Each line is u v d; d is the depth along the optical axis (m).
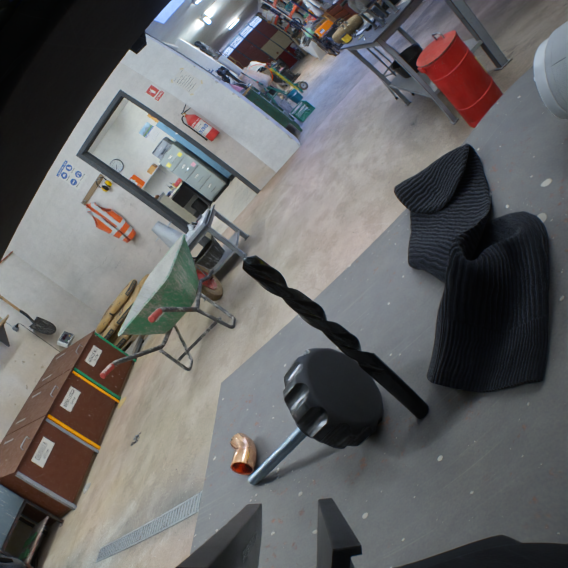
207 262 4.077
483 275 0.160
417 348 0.227
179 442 2.543
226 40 15.218
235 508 0.290
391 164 2.222
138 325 3.025
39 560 3.394
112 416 4.498
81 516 3.223
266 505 0.263
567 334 0.118
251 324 2.735
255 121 4.694
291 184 4.010
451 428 0.168
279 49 16.201
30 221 5.925
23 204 0.077
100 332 5.898
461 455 0.152
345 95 4.302
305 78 9.009
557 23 1.263
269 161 4.929
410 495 0.167
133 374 4.895
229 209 6.260
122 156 8.762
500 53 1.389
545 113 0.186
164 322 3.070
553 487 0.095
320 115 4.826
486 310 0.162
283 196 3.998
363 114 3.266
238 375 0.436
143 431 3.275
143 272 6.060
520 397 0.131
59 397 4.205
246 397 0.390
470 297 0.165
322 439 0.207
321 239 2.555
